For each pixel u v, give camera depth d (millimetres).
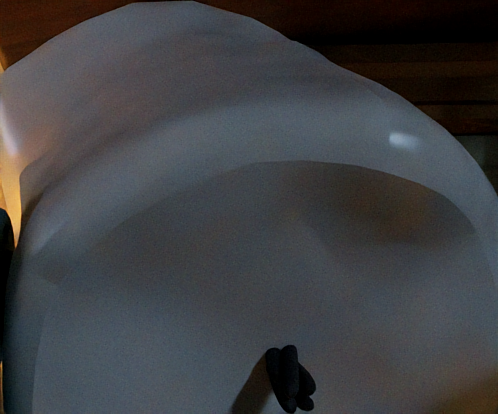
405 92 325
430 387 109
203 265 94
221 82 98
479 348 106
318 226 95
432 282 105
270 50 116
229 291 97
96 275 92
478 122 316
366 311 104
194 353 100
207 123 87
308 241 96
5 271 112
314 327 104
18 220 145
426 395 110
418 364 108
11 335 94
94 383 95
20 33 341
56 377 94
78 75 136
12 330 94
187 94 99
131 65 127
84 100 128
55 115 133
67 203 89
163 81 111
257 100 90
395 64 325
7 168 143
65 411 94
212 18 140
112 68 131
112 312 95
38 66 140
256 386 106
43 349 93
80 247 89
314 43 338
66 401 94
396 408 111
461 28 329
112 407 96
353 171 88
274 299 99
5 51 349
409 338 107
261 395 107
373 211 94
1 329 112
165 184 86
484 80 324
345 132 87
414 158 88
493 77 324
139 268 92
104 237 88
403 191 90
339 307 103
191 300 97
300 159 87
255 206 90
